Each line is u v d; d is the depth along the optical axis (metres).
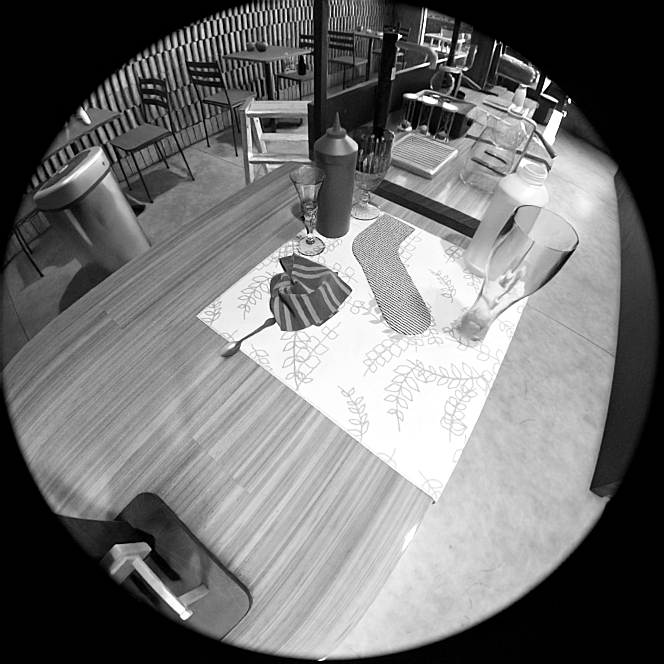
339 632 0.278
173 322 0.505
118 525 0.289
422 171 0.741
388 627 0.873
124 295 0.537
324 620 0.286
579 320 1.645
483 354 0.481
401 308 0.527
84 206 1.301
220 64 2.481
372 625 0.879
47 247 1.928
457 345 0.491
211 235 0.634
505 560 0.988
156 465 0.375
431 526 1.072
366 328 0.506
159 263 0.585
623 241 2.062
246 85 2.844
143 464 0.375
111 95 1.882
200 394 0.434
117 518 0.318
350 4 3.093
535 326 1.611
